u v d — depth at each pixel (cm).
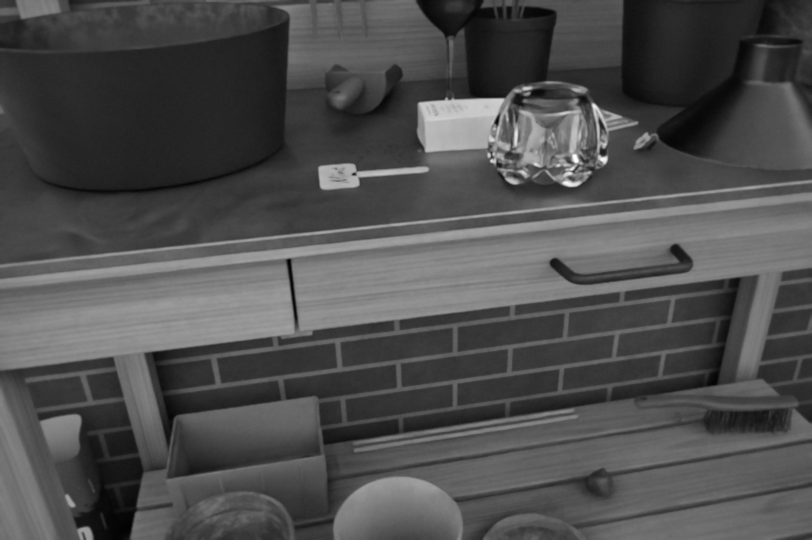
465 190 63.1
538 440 126.3
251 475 105.4
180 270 58.2
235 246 55.3
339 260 60.4
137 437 121.1
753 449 123.6
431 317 129.1
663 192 61.4
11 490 64.3
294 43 96.4
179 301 59.5
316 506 111.0
